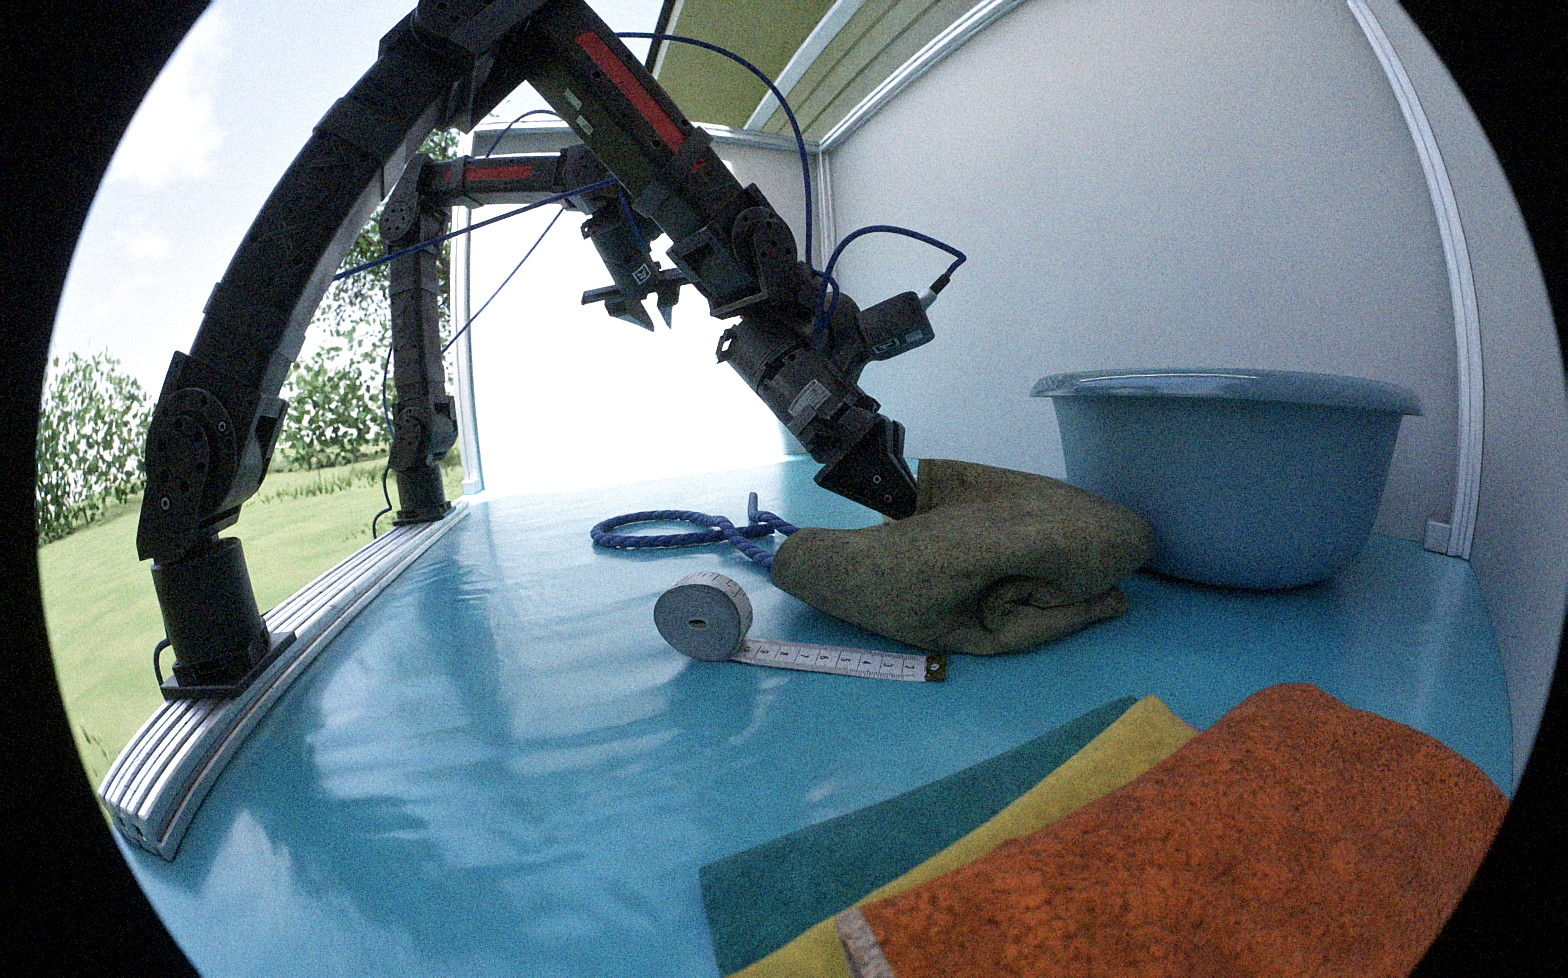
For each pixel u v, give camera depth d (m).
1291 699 0.085
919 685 0.195
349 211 0.150
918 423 0.961
